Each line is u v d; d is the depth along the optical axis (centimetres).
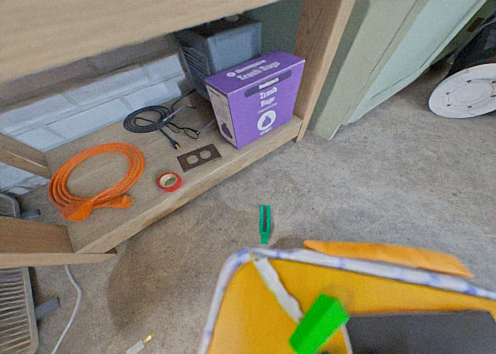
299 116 54.0
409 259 18.8
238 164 50.1
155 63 53.0
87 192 43.1
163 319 38.6
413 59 49.0
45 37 13.6
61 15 13.3
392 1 30.9
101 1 14.0
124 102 56.2
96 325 38.6
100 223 38.5
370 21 34.7
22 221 31.4
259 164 60.7
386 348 18.0
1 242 26.4
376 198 51.7
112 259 46.0
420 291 21.2
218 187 56.4
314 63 39.2
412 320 19.1
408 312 20.1
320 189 54.2
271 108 43.2
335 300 18.9
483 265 41.2
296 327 18.3
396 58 38.5
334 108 53.8
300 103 50.2
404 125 67.4
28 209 55.5
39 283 43.8
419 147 61.2
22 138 47.5
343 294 21.4
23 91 41.2
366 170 57.2
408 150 60.8
